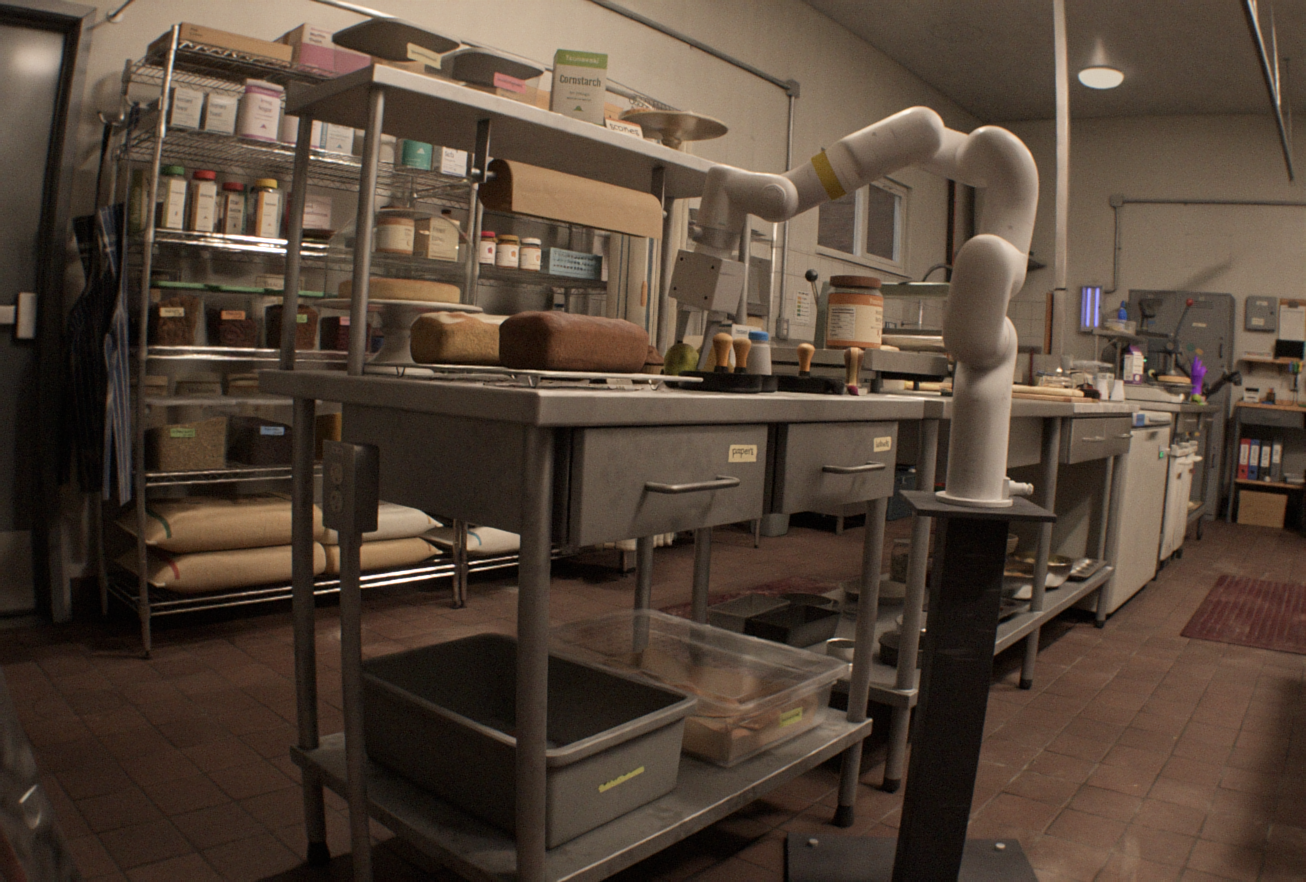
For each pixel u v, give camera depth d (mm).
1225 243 6894
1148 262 7330
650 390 1308
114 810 1580
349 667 1252
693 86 4974
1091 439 2786
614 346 1247
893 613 2700
